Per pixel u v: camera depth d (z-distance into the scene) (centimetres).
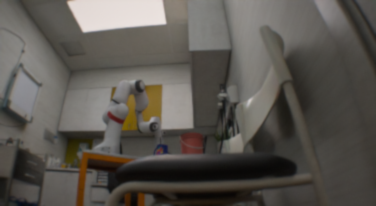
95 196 271.2
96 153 129.2
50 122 313.3
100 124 331.1
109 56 351.4
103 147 145.4
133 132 339.5
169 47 337.1
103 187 277.9
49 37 303.3
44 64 300.6
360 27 34.1
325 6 42.7
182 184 44.7
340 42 39.2
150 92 349.5
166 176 45.0
